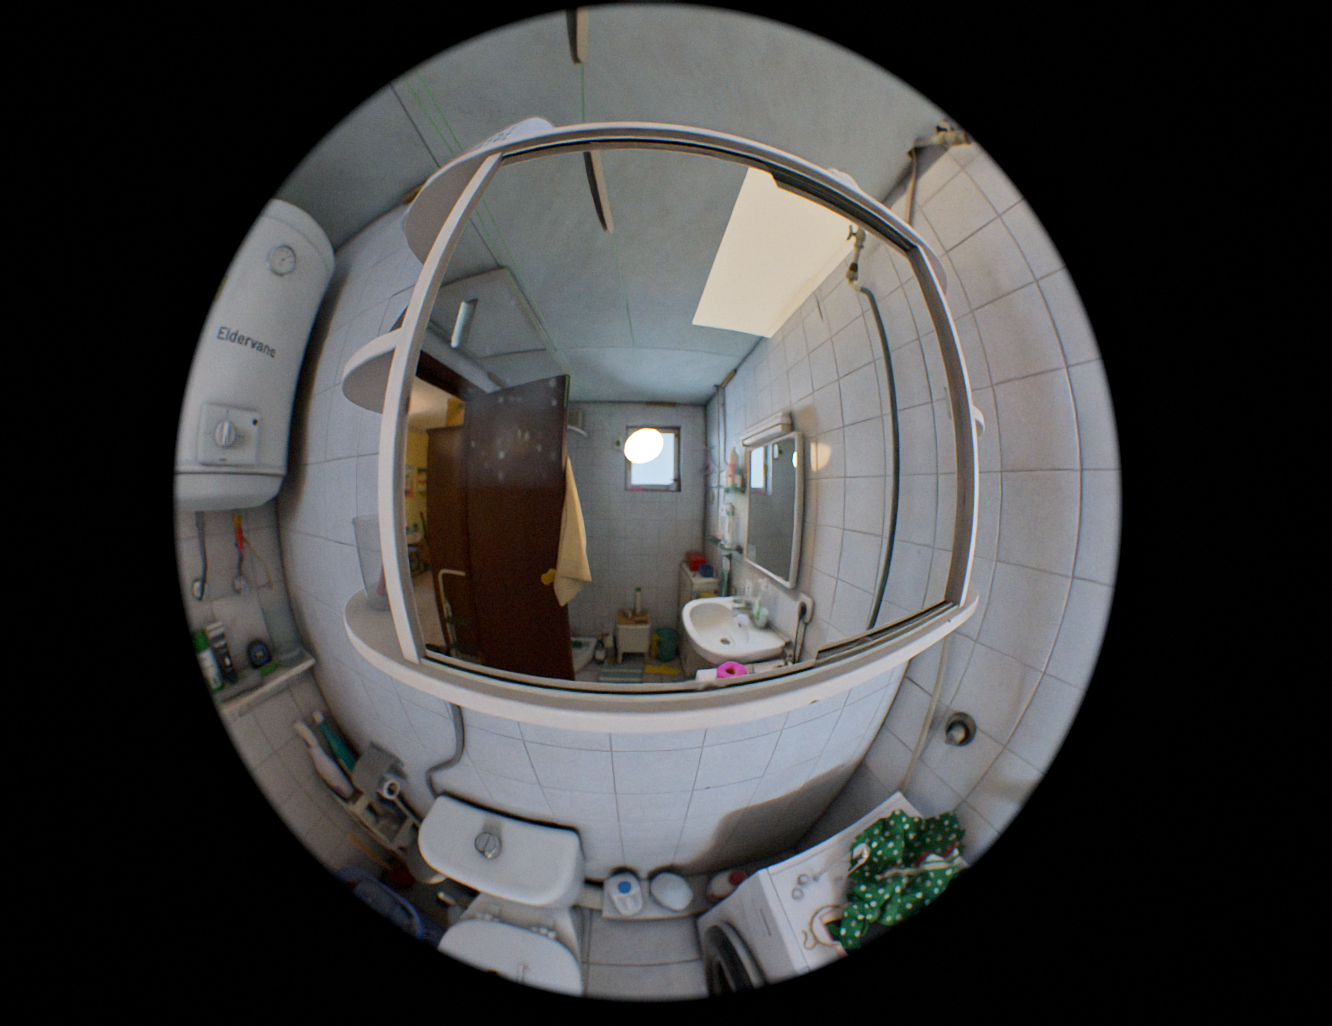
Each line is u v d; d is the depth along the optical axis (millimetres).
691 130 97
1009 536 147
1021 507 125
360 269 216
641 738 290
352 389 136
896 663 127
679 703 126
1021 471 124
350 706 259
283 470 179
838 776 333
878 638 147
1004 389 134
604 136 104
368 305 230
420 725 272
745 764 305
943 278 143
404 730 271
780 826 336
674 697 128
